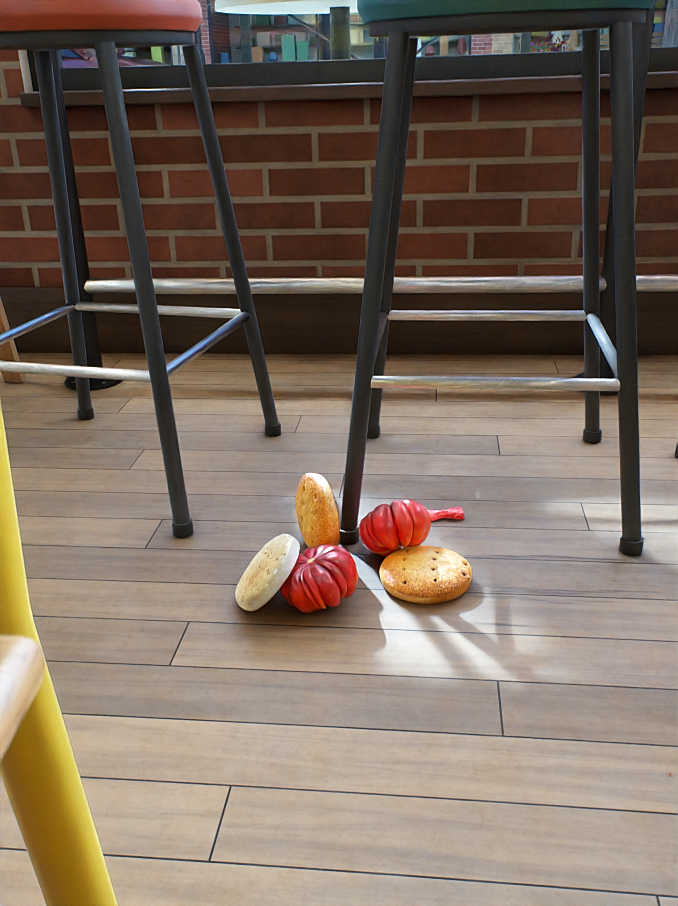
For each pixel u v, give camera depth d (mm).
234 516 1282
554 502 1291
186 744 855
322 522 1118
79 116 1841
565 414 1605
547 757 825
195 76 1283
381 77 1784
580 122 1740
